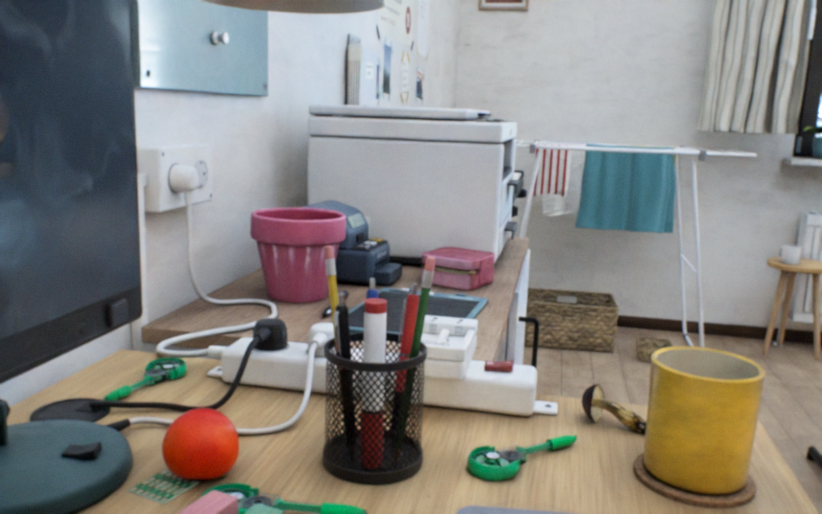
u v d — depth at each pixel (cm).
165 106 101.2
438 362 68.5
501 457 60.5
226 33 110.3
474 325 75.5
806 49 316.0
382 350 56.7
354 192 137.3
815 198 344.3
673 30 343.7
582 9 350.2
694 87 346.3
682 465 56.0
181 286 109.3
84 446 56.4
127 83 37.1
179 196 99.9
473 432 66.9
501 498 55.5
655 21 344.5
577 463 61.6
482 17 360.4
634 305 370.8
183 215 108.3
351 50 179.3
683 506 55.2
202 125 112.0
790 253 319.9
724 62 322.3
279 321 76.8
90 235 35.1
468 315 103.4
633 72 350.7
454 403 71.5
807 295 340.3
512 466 58.3
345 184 137.4
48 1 31.1
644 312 370.5
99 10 34.5
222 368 76.2
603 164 320.5
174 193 98.4
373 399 55.6
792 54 313.5
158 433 64.5
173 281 106.8
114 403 68.3
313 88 160.0
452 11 339.3
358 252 120.1
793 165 343.6
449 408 72.2
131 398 72.0
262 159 135.5
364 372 57.2
